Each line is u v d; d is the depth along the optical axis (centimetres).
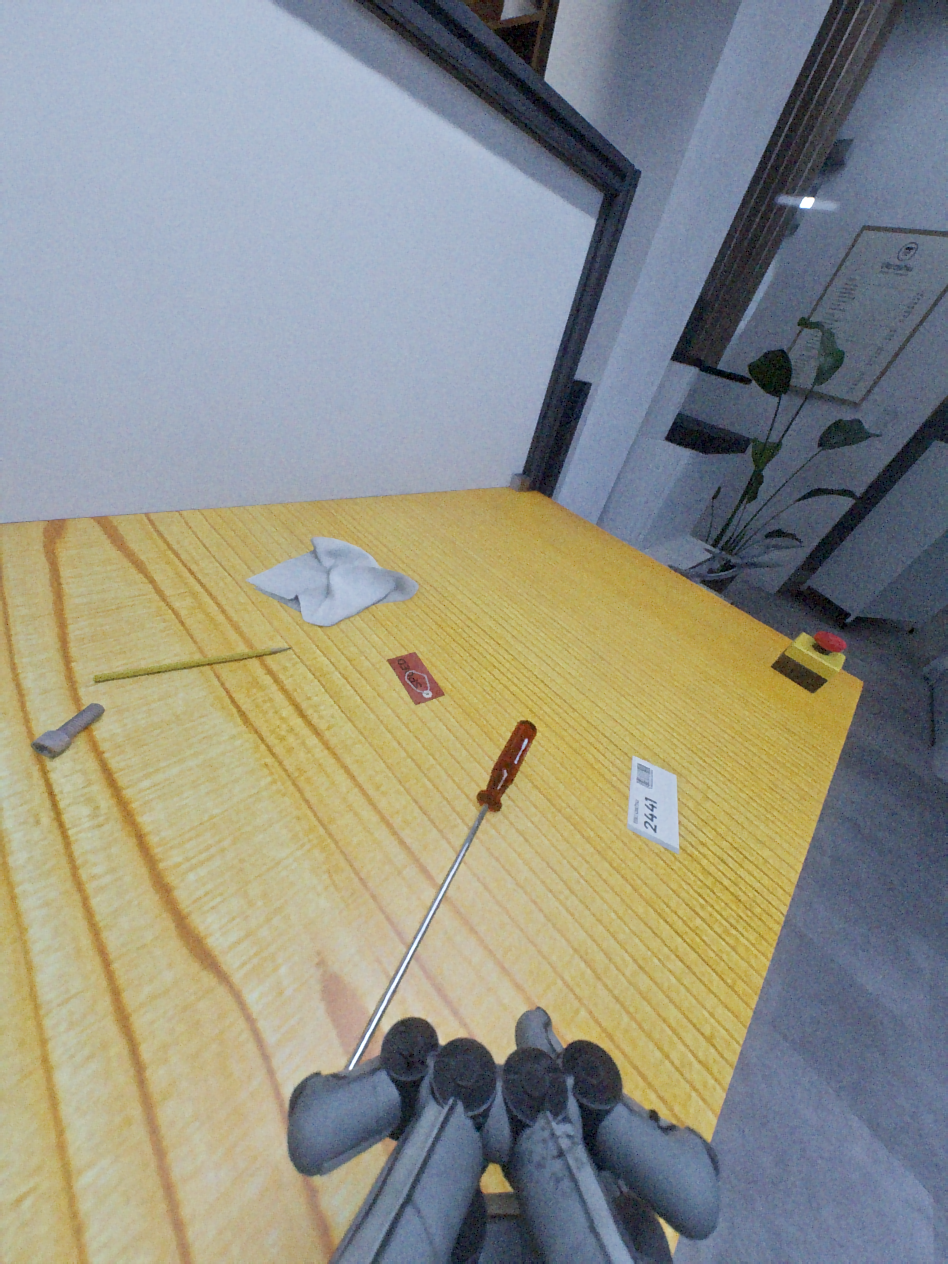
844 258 220.5
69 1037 20.5
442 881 29.8
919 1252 70.3
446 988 25.3
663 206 101.3
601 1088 10.0
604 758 42.5
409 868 30.0
